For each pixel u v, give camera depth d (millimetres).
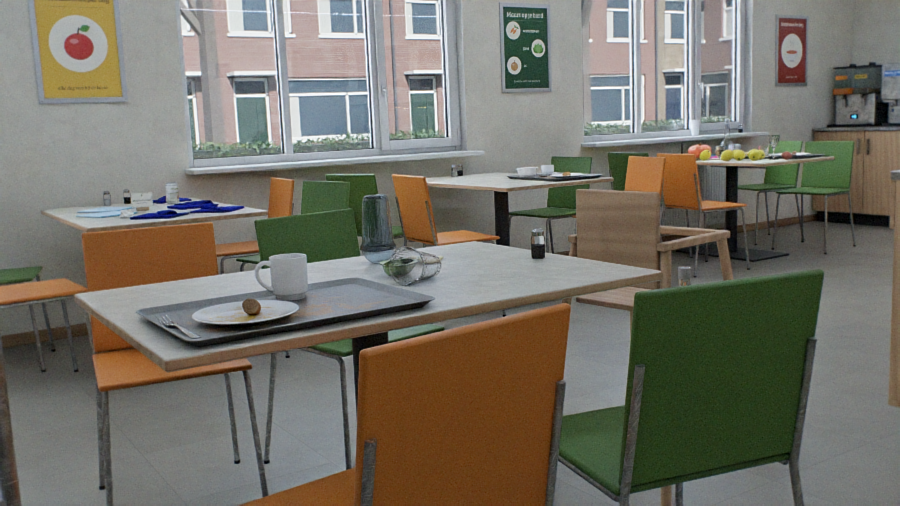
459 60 6287
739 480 2707
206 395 3803
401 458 1254
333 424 3367
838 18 8518
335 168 5789
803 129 8405
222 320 1747
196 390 3882
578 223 2704
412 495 1287
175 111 5189
